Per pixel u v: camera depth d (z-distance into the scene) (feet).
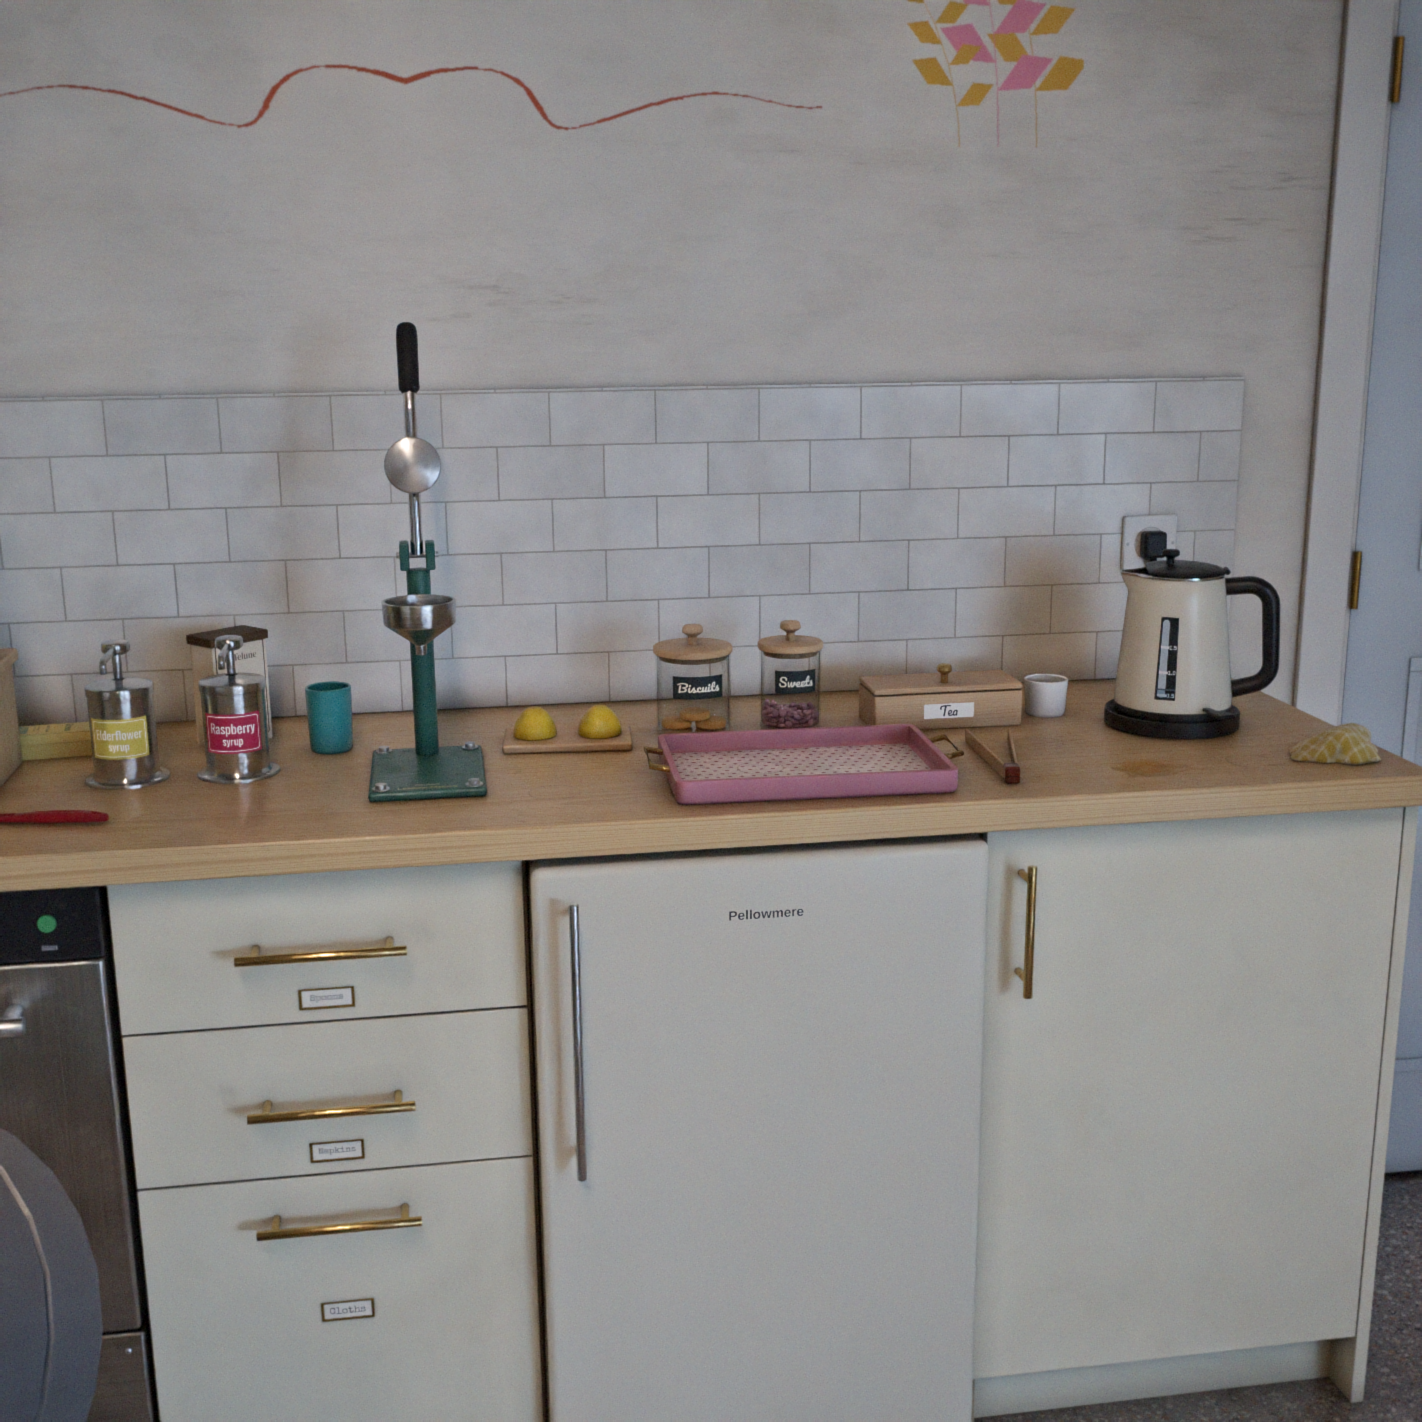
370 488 7.866
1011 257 8.129
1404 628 8.943
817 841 6.557
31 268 7.434
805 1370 7.102
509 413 7.889
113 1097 6.447
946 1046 6.854
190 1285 6.702
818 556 8.291
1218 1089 7.263
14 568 7.691
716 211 7.854
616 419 7.976
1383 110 8.211
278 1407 6.889
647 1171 6.766
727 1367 7.037
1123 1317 7.457
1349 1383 7.771
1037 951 6.968
